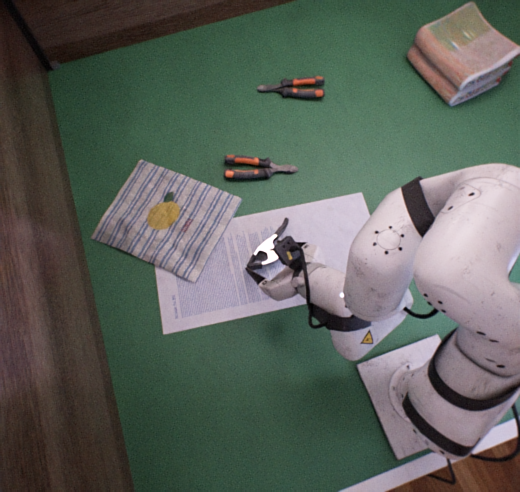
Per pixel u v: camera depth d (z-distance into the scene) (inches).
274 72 47.88
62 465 22.86
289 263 31.08
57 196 37.28
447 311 15.48
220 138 44.51
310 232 40.11
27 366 22.70
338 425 33.58
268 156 43.53
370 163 42.97
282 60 48.56
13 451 19.06
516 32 49.55
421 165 42.76
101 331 36.84
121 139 44.70
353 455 32.74
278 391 34.66
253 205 41.36
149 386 35.00
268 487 32.01
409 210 19.77
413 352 35.24
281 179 42.44
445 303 15.11
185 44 49.81
